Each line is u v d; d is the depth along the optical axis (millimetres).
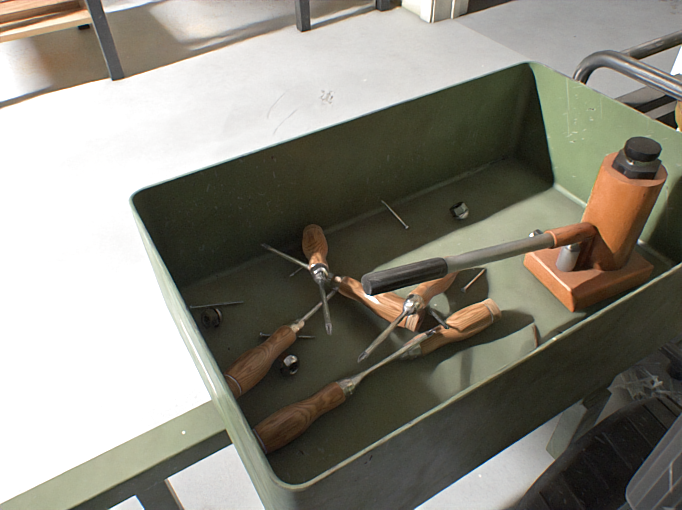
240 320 636
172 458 527
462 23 2008
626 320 474
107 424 882
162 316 1041
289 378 578
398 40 1914
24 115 1601
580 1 2134
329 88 1675
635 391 892
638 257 655
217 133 1505
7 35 1525
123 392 924
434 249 714
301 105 1604
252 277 685
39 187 1346
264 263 703
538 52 1820
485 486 797
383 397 559
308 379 577
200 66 1804
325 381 575
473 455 475
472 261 547
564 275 637
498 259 564
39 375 952
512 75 754
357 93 1648
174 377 943
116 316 1044
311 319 635
